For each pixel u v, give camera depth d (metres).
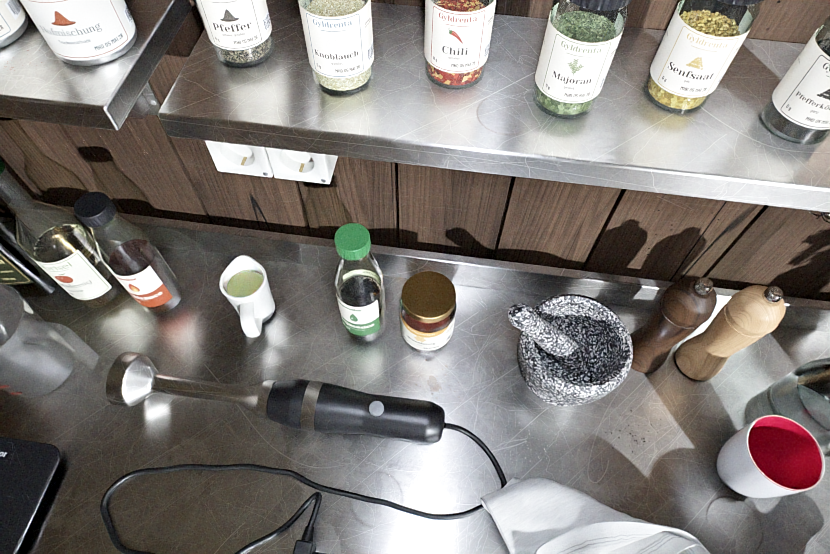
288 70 0.447
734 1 0.346
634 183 0.409
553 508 0.638
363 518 0.660
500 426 0.720
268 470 0.681
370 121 0.417
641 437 0.714
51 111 0.433
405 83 0.440
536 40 0.471
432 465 0.693
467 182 0.686
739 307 0.627
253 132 0.421
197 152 0.713
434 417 0.666
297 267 0.844
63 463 0.689
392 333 0.788
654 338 0.694
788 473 0.647
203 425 0.716
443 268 0.797
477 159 0.411
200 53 0.457
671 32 0.389
